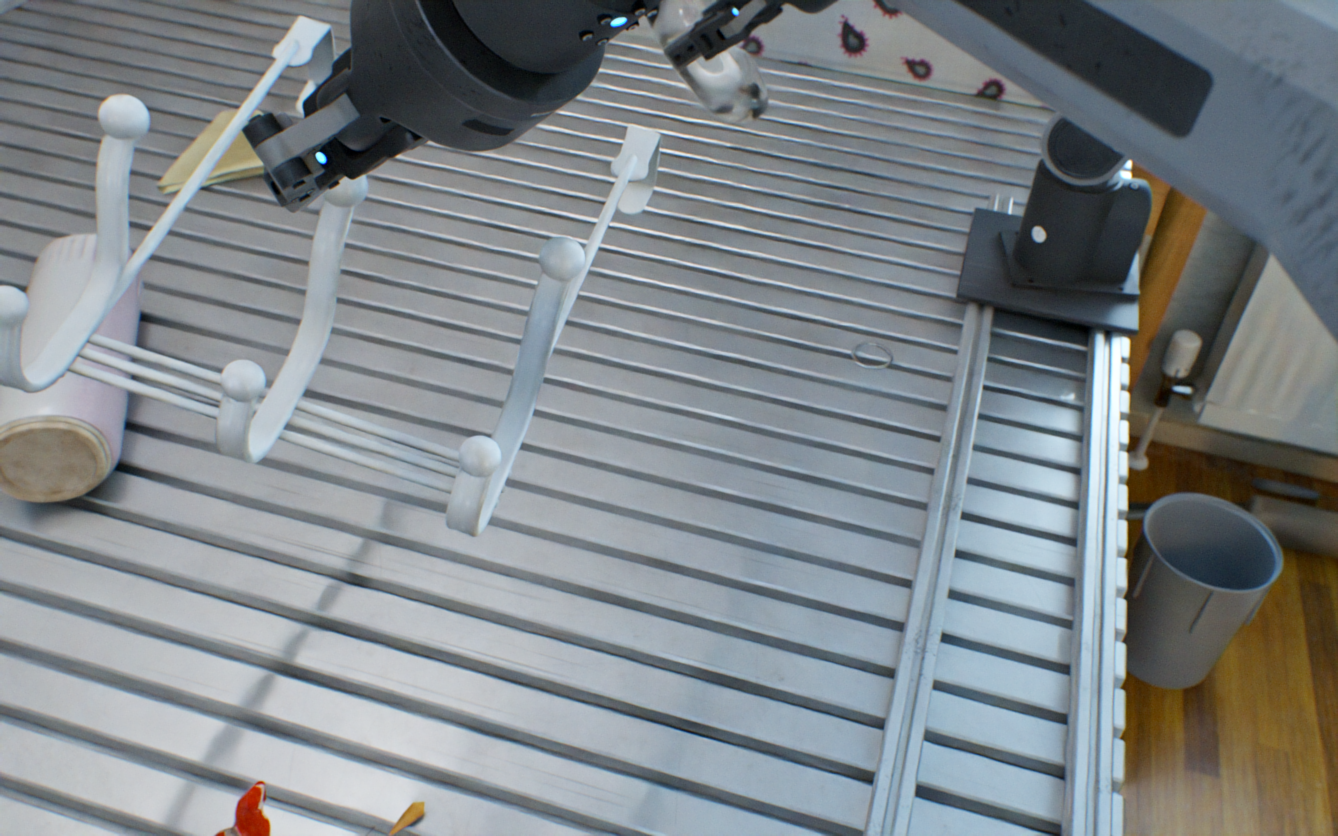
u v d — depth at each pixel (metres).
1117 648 0.691
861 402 0.847
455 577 0.700
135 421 0.784
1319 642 1.851
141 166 1.028
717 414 0.827
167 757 0.601
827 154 1.124
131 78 1.151
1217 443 2.158
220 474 0.751
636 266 0.960
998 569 0.732
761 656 0.670
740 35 0.888
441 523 0.732
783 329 0.907
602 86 1.205
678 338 0.890
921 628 0.671
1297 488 2.093
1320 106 0.178
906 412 0.842
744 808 0.610
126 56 1.186
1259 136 0.187
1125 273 0.928
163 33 1.231
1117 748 0.638
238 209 0.986
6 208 0.965
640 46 1.282
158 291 0.906
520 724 0.626
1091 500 0.755
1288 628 1.869
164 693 0.634
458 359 0.862
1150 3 0.194
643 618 0.685
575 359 0.863
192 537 0.723
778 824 0.591
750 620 0.689
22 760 0.592
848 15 1.228
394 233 0.974
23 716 0.618
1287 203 0.188
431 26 0.362
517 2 0.347
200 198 0.995
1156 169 0.209
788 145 1.133
